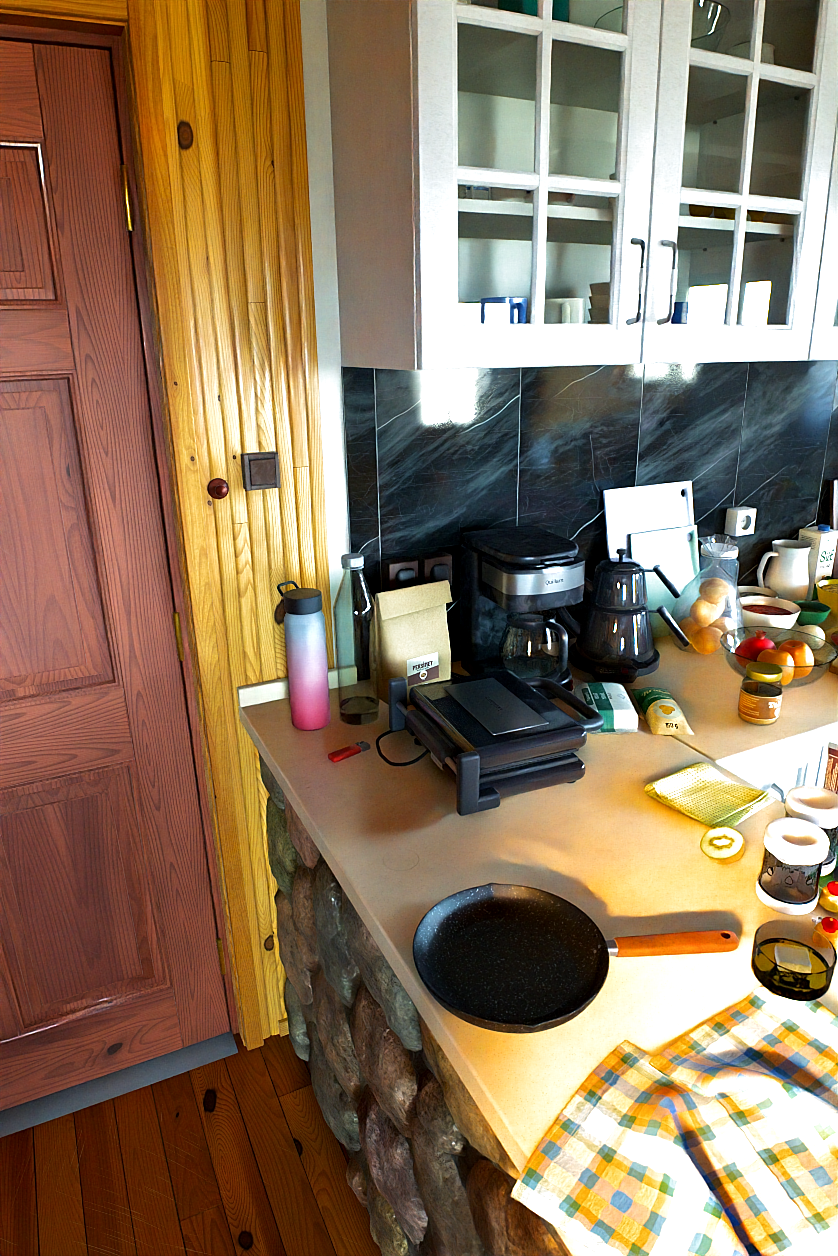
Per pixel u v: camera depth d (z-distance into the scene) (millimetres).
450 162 1127
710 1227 618
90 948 1692
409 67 1084
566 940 954
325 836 1179
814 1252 613
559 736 1248
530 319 1270
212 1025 1893
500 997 874
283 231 1381
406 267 1192
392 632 1547
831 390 2086
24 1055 1695
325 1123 1696
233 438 1452
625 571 1682
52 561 1428
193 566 1472
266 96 1304
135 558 1488
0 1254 1433
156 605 1532
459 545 1724
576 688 1560
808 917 992
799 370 2013
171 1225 1489
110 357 1366
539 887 1061
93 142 1258
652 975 908
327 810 1245
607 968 875
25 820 1547
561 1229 643
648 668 1715
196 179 1297
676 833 1170
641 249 1279
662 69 1227
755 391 1968
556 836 1170
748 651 1661
